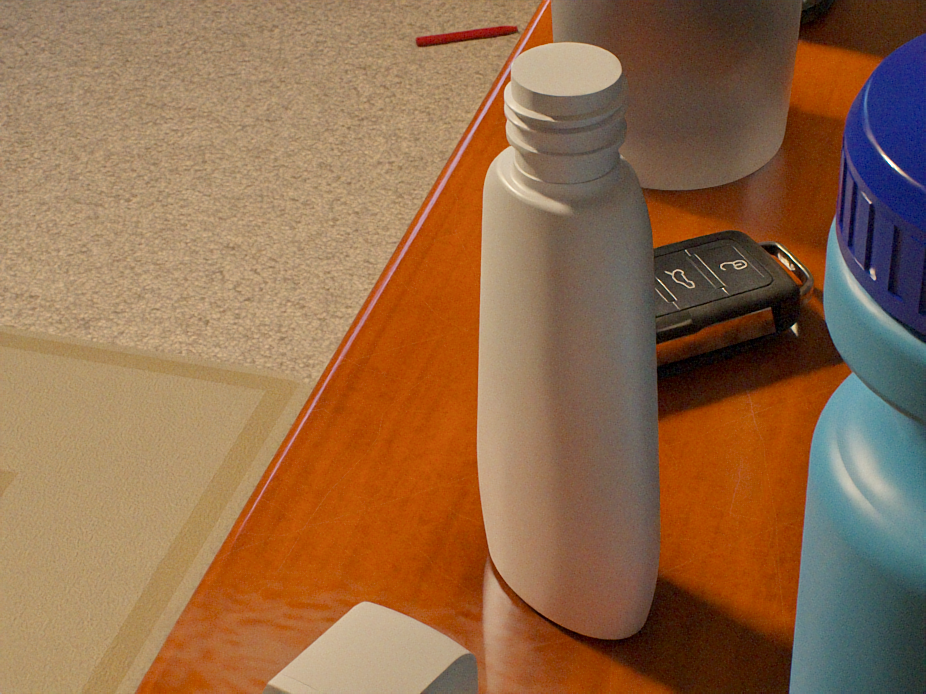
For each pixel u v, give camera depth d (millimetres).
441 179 652
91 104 1813
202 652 492
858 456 344
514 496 483
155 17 1934
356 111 1788
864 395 355
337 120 1778
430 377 572
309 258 1618
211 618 501
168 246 1637
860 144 311
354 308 1564
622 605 479
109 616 1306
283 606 504
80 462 1425
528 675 483
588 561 474
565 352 446
